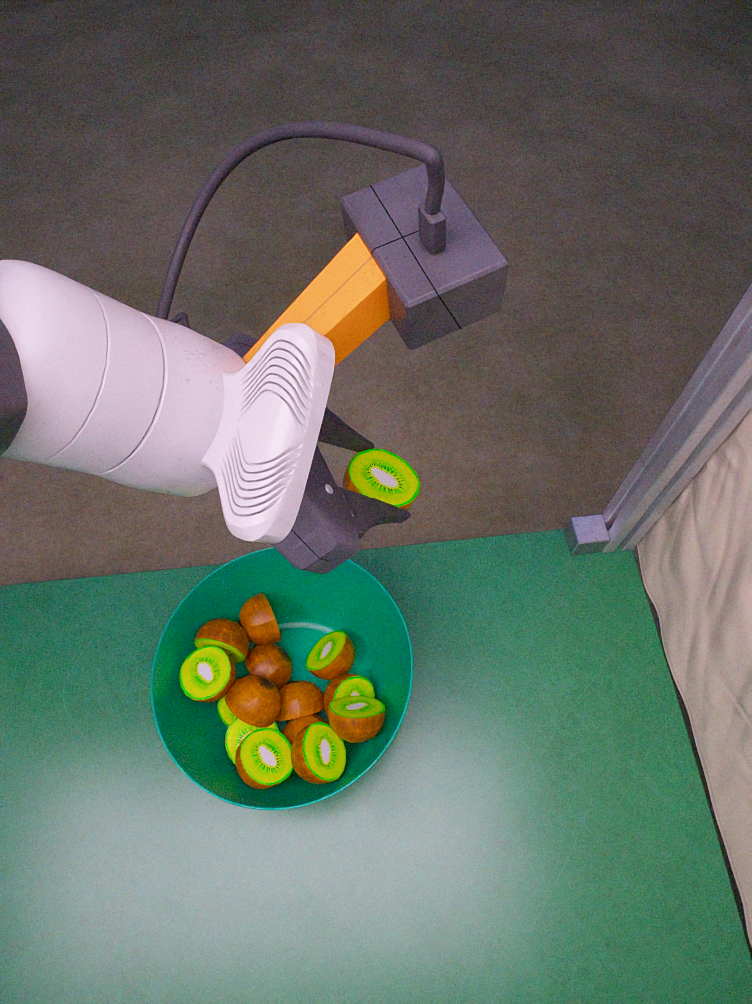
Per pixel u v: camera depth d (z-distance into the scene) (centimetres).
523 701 70.1
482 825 64.3
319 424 26.3
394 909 60.8
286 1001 57.2
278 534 26.1
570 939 59.3
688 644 67.0
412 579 76.9
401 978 58.0
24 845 63.3
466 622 74.4
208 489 29.1
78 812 64.9
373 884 61.8
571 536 77.2
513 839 63.6
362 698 63.8
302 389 25.4
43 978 57.8
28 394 19.7
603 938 59.3
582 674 71.4
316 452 35.1
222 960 58.7
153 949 59.1
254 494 25.2
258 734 60.7
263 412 25.5
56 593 76.3
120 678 71.5
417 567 77.7
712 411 52.1
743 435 54.5
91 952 58.9
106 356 21.8
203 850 63.3
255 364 26.2
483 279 25.1
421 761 67.3
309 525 31.6
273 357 25.8
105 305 22.7
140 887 61.7
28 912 60.5
